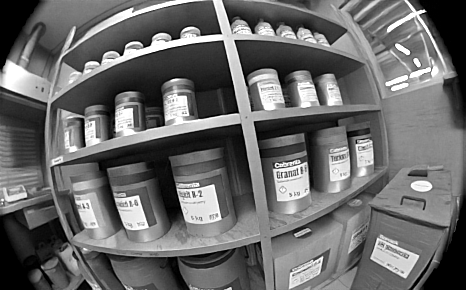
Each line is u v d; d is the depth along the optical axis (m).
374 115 0.762
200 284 0.408
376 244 0.305
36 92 0.291
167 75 0.544
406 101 0.425
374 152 0.817
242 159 0.846
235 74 0.396
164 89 0.438
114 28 0.363
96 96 0.472
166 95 0.433
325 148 0.542
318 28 0.582
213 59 0.508
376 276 0.227
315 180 0.620
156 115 0.621
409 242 0.135
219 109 0.834
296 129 0.899
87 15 0.487
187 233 0.467
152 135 0.366
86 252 0.439
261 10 0.485
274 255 0.457
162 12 0.400
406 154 0.491
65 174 0.654
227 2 0.424
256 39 0.414
